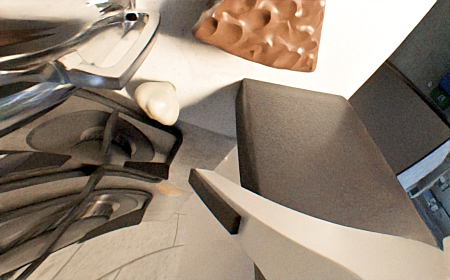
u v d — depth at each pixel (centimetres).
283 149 14.3
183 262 41.5
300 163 13.8
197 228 50.6
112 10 9.4
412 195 164.3
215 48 17.4
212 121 22.0
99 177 22.5
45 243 25.3
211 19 9.6
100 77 6.3
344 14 19.7
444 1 142.9
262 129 15.1
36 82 5.4
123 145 21.9
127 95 16.6
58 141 19.9
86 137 19.7
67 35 6.2
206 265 43.6
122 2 10.7
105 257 36.2
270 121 16.2
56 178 22.3
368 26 21.4
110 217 34.0
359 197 12.9
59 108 17.8
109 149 20.4
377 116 84.5
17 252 26.3
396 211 12.5
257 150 13.1
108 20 9.0
